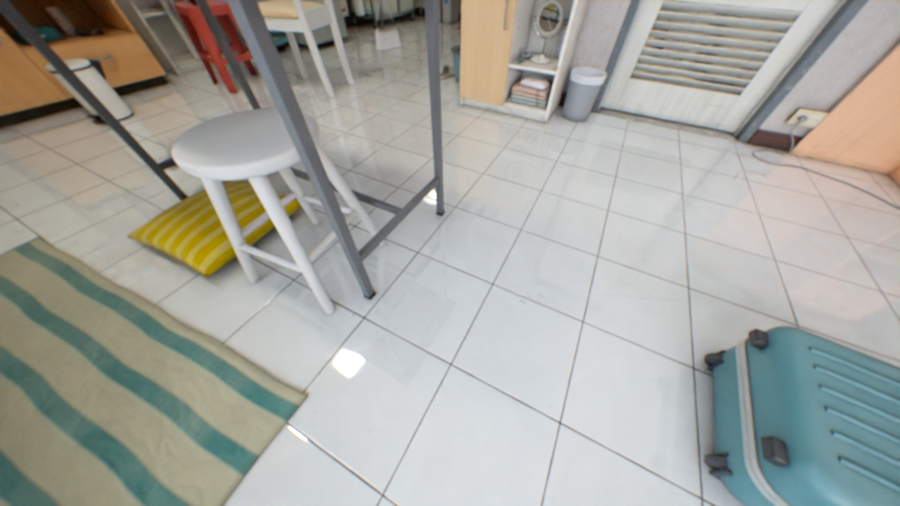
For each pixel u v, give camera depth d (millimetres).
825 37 1231
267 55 368
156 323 773
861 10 1150
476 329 789
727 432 576
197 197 1005
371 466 578
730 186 1298
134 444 591
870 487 401
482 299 856
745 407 557
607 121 1754
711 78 1557
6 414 623
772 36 1359
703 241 1048
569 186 1270
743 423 545
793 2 1261
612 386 694
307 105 1821
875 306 870
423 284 889
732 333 798
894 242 1067
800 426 459
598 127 1693
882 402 478
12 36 1579
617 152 1491
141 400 647
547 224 1093
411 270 926
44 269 887
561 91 1807
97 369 691
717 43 1464
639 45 1589
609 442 615
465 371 711
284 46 2656
